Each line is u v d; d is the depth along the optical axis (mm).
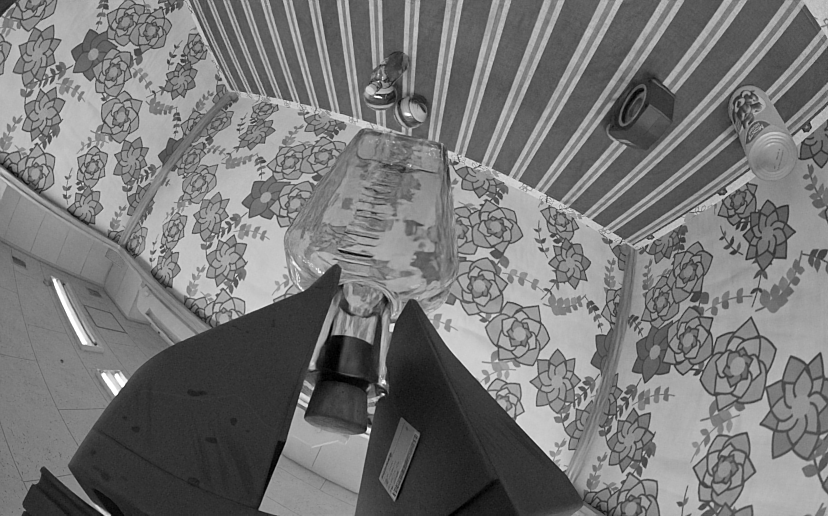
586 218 554
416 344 80
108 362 1264
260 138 588
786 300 141
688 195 344
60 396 577
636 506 236
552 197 552
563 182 499
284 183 552
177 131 527
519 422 446
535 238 551
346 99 535
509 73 347
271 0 318
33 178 162
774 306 160
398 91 469
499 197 573
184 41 383
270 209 533
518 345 487
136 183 468
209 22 372
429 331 81
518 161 509
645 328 428
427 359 72
